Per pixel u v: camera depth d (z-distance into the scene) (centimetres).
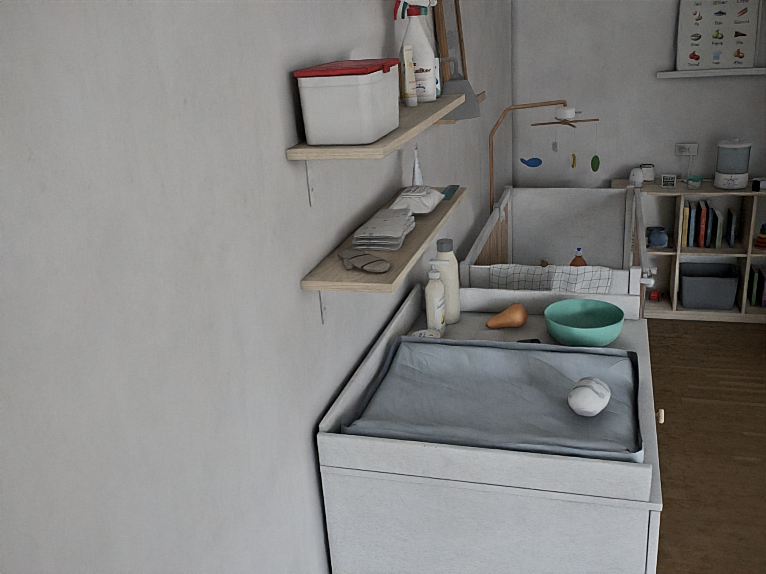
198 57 109.1
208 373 115.5
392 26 202.7
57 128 82.0
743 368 373.5
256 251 129.6
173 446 106.8
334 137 138.2
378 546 162.1
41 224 80.3
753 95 409.2
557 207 381.1
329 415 159.7
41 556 82.2
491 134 339.4
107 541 93.2
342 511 161.4
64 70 82.7
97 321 89.7
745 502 276.9
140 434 99.0
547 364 182.5
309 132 139.3
